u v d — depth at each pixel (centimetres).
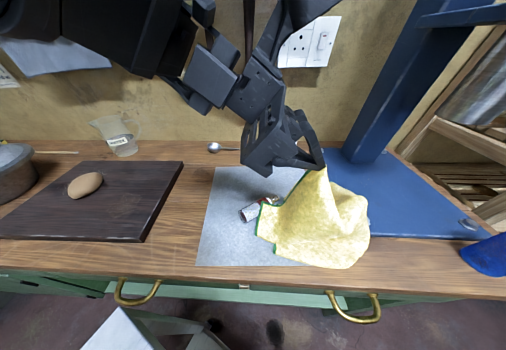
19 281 44.2
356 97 43.9
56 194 34.8
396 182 35.7
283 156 10.2
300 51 34.9
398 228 27.1
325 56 35.2
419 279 22.5
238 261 24.8
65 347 74.6
